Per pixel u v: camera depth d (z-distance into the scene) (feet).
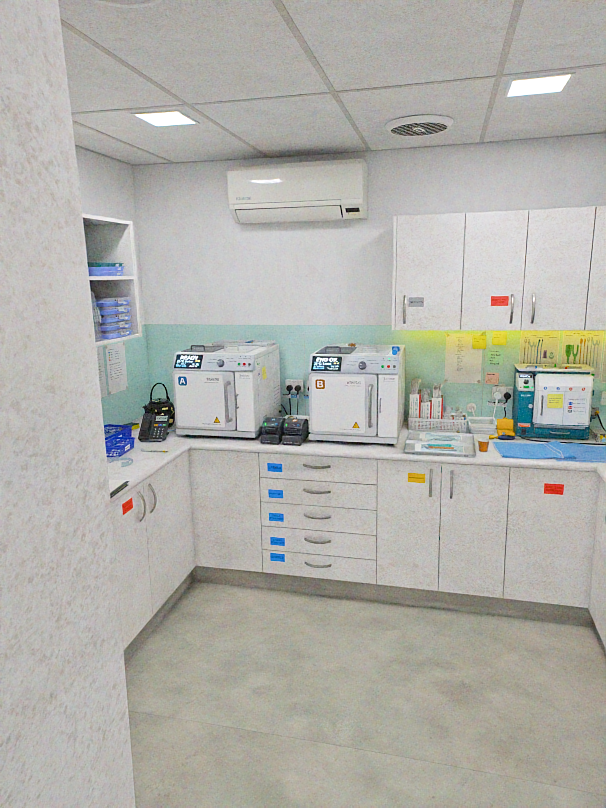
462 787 6.885
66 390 1.896
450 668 8.876
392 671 8.822
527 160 10.444
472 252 9.954
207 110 8.174
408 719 7.895
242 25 5.453
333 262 11.591
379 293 11.515
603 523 8.882
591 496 9.274
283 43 5.878
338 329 11.834
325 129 9.324
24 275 1.696
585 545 9.459
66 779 1.987
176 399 10.784
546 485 9.393
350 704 8.173
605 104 8.372
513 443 10.253
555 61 6.592
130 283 9.953
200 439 10.874
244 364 10.406
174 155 11.169
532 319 9.905
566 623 9.966
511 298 9.910
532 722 7.837
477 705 8.135
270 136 9.729
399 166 10.940
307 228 11.566
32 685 1.797
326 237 11.518
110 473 9.084
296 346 12.112
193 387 10.653
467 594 10.320
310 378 10.180
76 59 6.280
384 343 11.682
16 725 1.739
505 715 7.956
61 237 1.851
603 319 9.720
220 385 10.522
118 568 8.519
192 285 12.367
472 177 10.699
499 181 10.614
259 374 10.751
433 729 7.725
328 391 10.135
